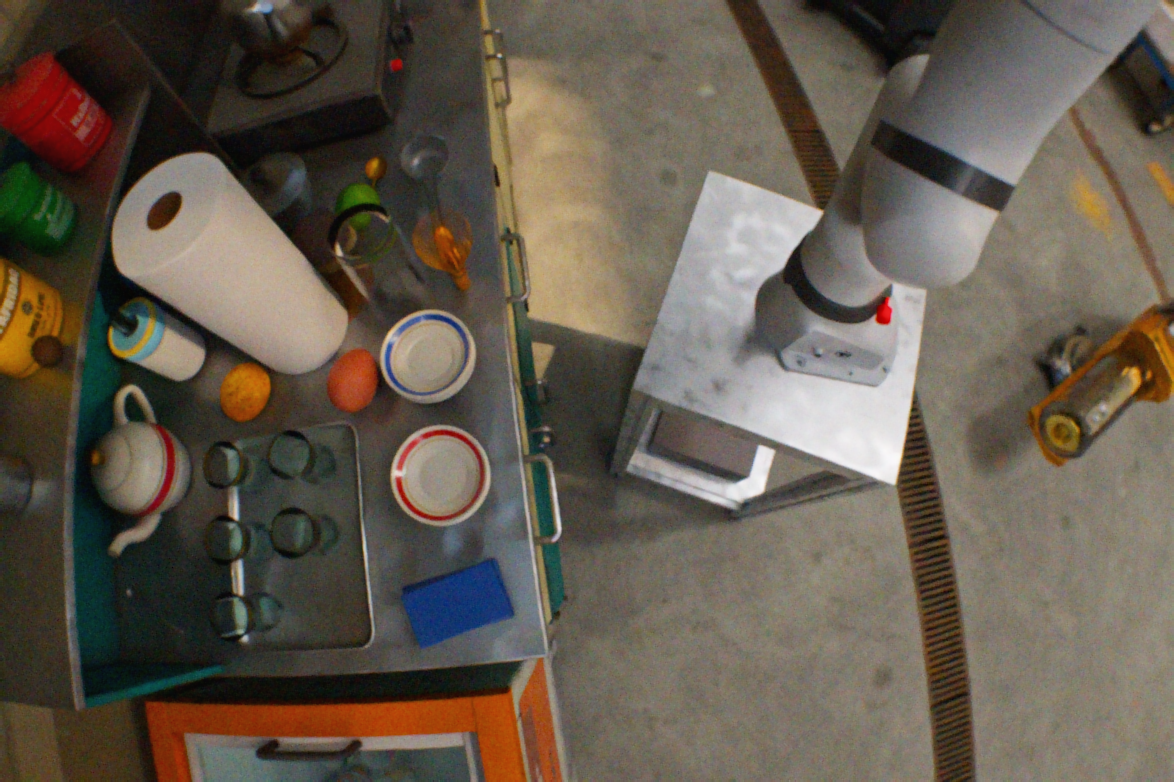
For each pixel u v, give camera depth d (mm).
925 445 1486
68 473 367
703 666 1352
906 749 1283
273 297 482
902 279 388
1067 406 1113
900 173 346
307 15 580
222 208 376
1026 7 205
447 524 562
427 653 558
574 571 1410
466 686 629
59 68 358
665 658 1358
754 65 1817
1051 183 1731
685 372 704
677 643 1367
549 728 887
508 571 578
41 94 345
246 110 630
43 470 364
